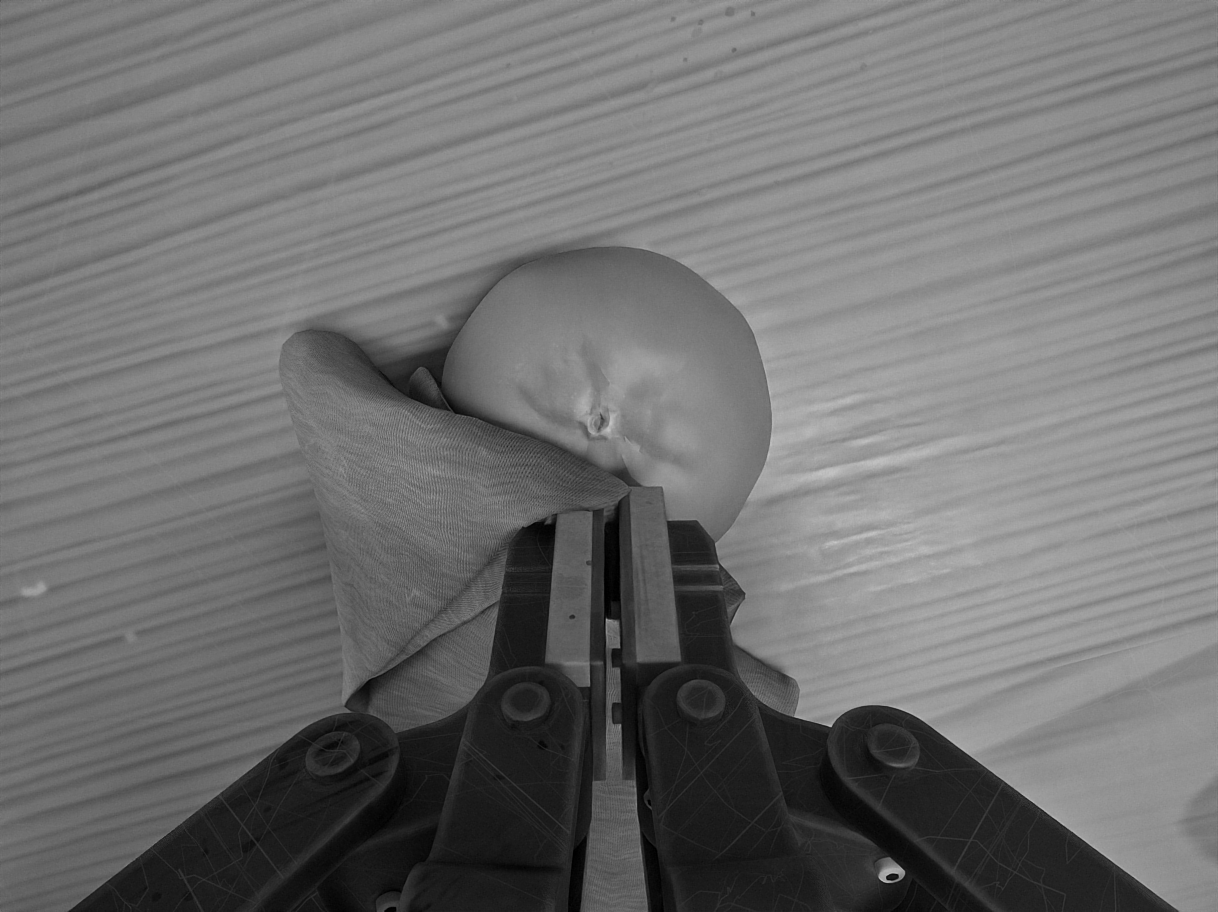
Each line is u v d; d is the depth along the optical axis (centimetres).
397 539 13.9
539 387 13.0
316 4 16.9
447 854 6.9
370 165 17.3
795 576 18.5
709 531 14.1
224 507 18.5
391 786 7.6
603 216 17.4
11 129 17.3
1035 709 18.9
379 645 15.1
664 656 8.9
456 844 7.0
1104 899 6.6
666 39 16.9
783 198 17.3
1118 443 17.9
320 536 18.5
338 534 15.8
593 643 9.1
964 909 6.8
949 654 18.7
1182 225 17.3
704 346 13.1
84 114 17.3
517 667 9.3
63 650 19.0
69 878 19.9
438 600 13.5
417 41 17.0
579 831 8.9
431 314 17.8
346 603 16.1
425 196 17.4
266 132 17.3
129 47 17.1
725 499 13.8
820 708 18.9
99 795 19.5
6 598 18.8
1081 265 17.4
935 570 18.4
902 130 17.1
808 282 17.5
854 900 8.2
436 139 17.2
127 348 18.0
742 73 17.0
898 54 16.9
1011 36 16.8
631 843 19.0
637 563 10.2
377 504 14.1
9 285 17.8
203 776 19.4
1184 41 16.7
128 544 18.6
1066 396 17.8
